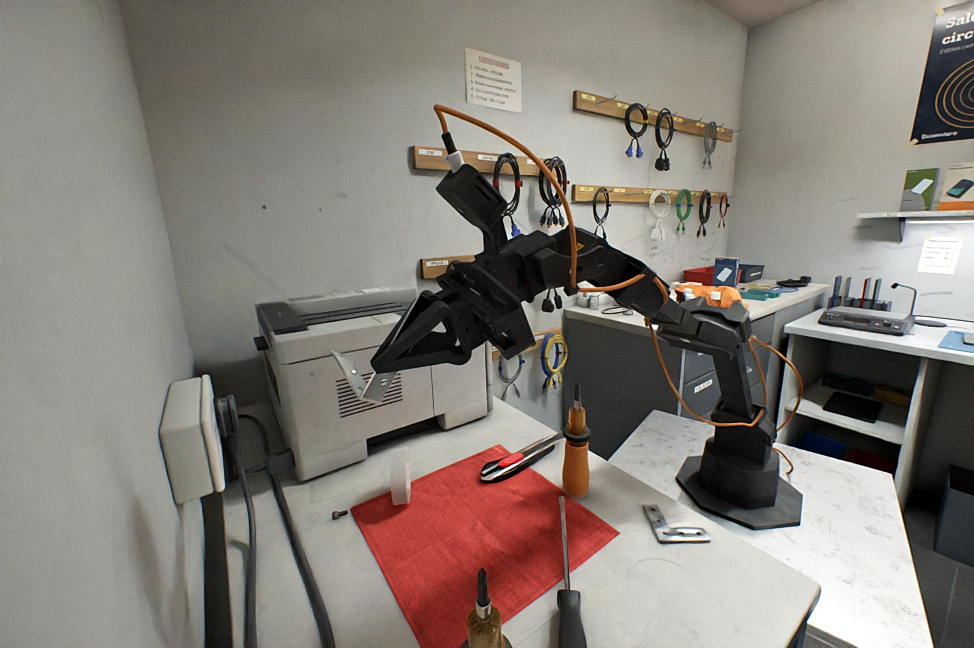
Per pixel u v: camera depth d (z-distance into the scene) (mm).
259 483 594
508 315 274
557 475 595
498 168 1192
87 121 314
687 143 1888
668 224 1901
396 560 450
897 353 1760
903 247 1714
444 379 702
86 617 160
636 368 1314
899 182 1695
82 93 315
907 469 1481
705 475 761
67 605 147
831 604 536
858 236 1827
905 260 1715
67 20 310
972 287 1575
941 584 1331
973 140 1518
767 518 678
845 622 512
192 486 379
